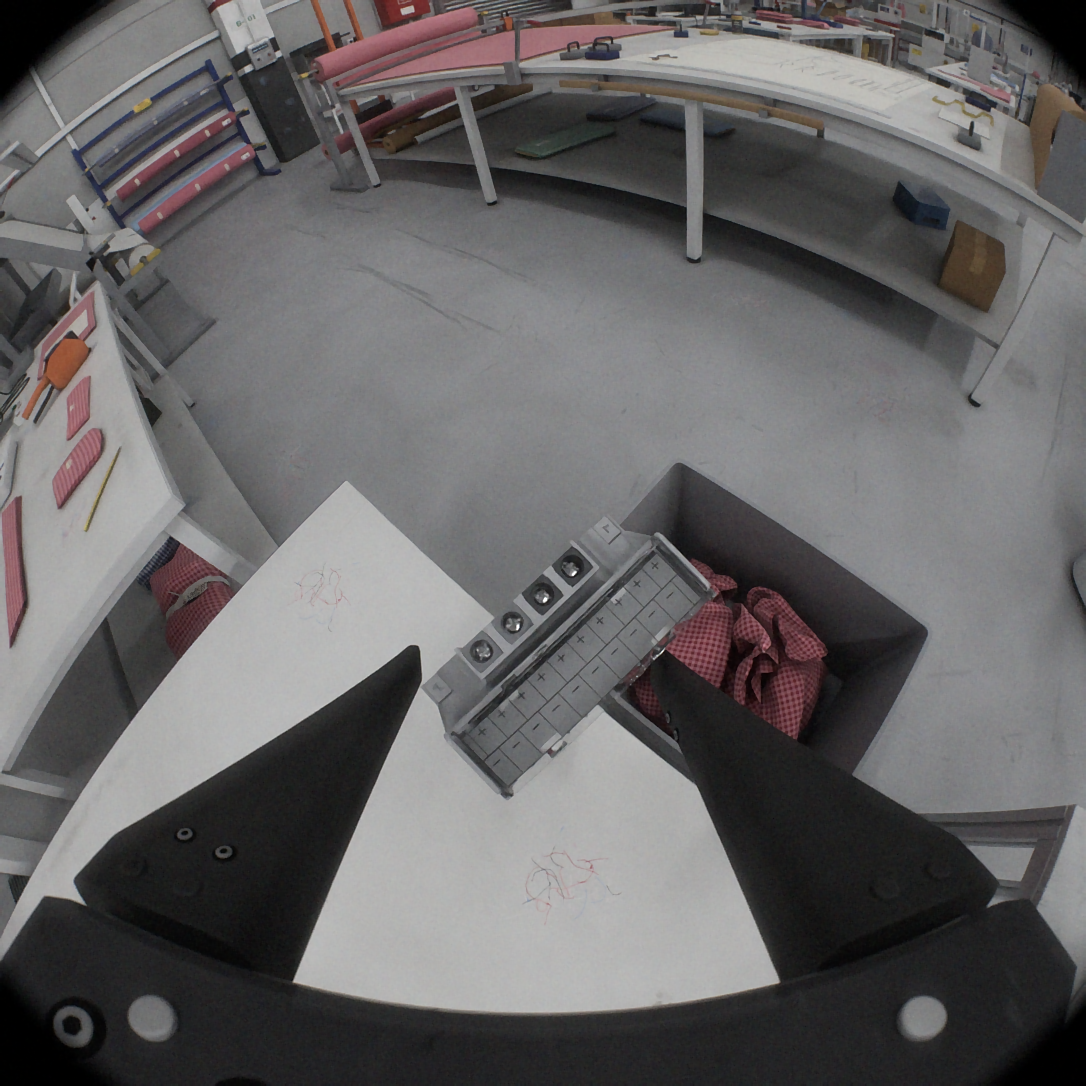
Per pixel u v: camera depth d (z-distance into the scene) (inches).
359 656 20.77
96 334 40.84
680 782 16.53
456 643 20.39
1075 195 23.41
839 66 53.19
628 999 12.92
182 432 64.16
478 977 13.98
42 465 29.85
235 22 103.03
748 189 70.50
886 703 28.82
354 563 23.01
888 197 67.16
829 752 33.27
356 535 23.76
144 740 20.23
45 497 27.19
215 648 22.13
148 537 22.89
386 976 14.19
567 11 55.27
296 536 24.43
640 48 61.89
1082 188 22.04
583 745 17.74
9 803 19.96
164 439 64.64
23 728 18.97
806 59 55.25
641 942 13.96
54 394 36.71
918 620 29.58
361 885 16.13
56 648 19.97
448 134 108.74
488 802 17.23
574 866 15.69
